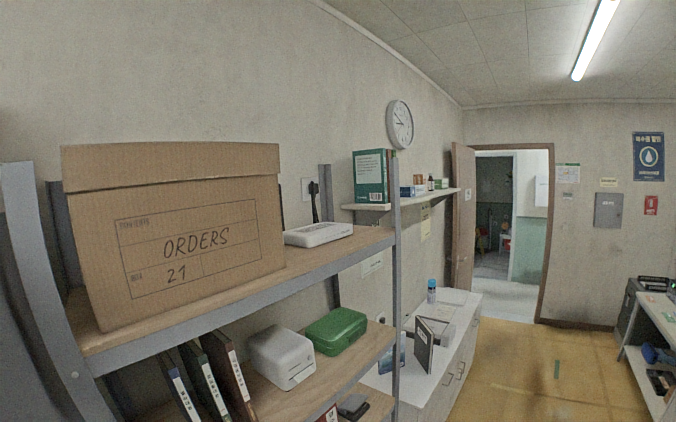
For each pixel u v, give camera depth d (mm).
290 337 670
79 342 208
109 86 398
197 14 530
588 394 1414
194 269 356
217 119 642
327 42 966
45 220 320
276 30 757
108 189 247
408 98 1608
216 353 481
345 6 962
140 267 286
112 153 245
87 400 189
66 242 352
